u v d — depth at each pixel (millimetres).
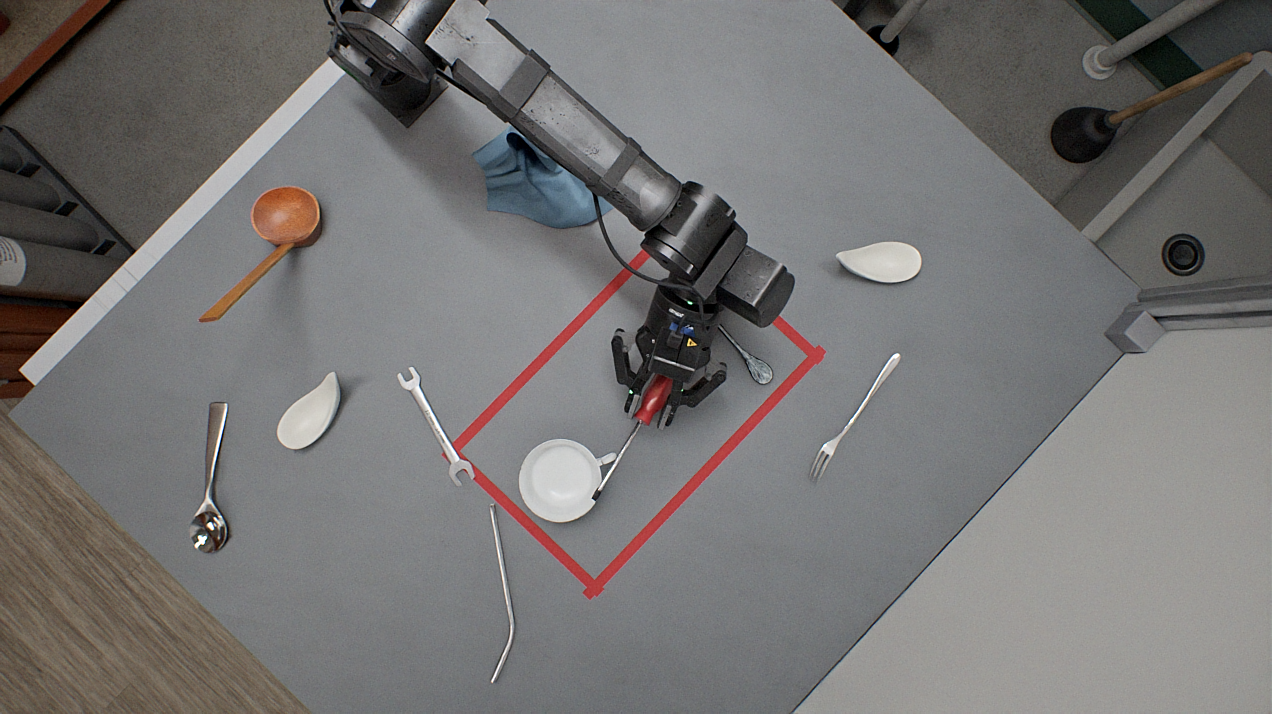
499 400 837
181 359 836
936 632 731
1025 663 609
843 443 838
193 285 840
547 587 829
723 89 853
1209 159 1541
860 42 856
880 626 816
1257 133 1445
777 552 832
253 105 1572
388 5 457
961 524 835
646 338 699
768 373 835
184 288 839
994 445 839
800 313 843
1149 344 808
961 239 848
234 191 844
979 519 822
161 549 828
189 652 1526
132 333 837
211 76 1574
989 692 616
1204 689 474
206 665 1525
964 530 829
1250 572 510
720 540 832
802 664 828
